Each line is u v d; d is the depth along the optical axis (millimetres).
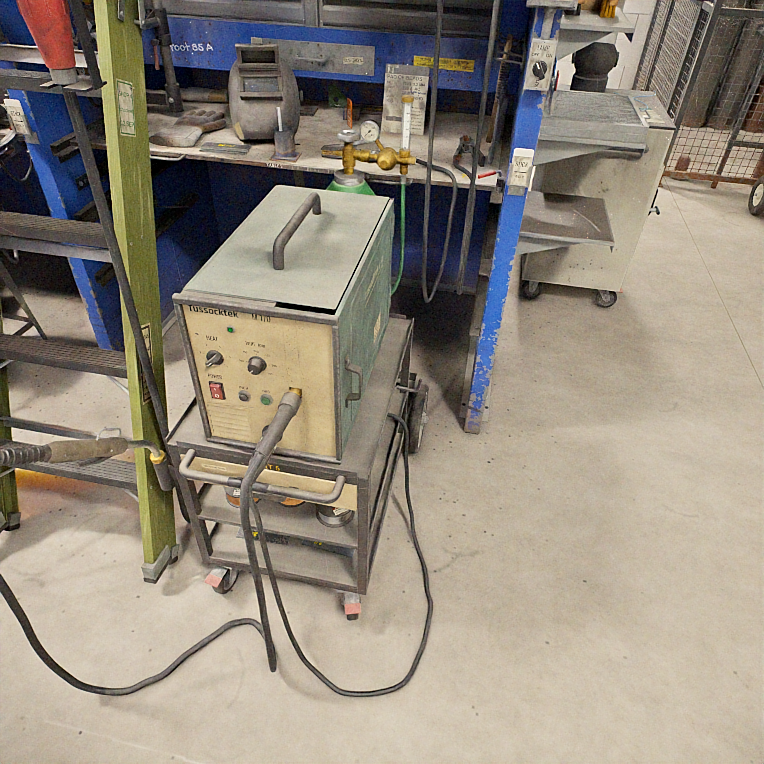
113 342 2259
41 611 1589
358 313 1166
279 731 1380
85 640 1532
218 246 3048
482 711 1428
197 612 1600
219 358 1093
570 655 1541
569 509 1911
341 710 1420
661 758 1361
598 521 1877
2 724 1373
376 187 2694
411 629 1582
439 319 2747
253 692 1445
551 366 2496
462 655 1532
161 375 1522
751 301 2961
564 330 2708
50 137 1782
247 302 1026
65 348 1469
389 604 1636
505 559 1759
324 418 1160
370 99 2454
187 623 1575
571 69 5406
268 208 1322
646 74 5313
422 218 2745
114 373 1422
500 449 2110
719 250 3391
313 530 1423
